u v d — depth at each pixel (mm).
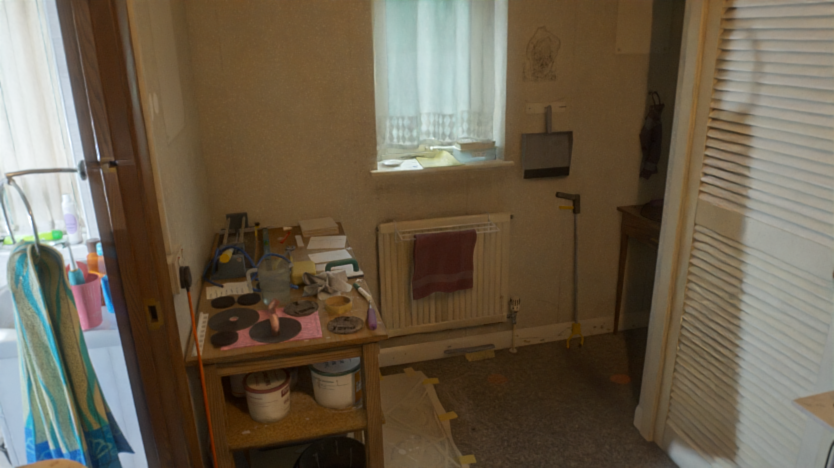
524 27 2645
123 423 1577
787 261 1649
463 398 2708
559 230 3014
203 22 2317
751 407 1839
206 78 2383
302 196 2631
